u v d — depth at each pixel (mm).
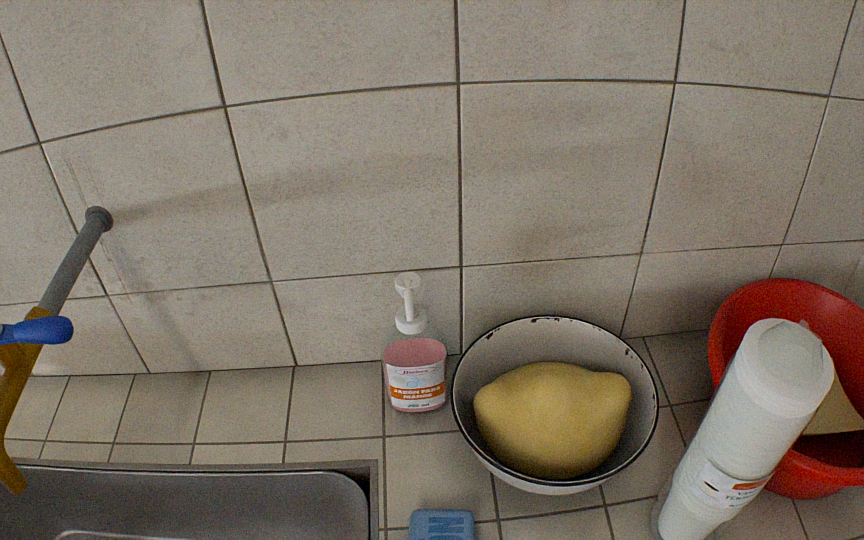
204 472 581
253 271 587
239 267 582
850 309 566
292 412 636
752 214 569
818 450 531
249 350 667
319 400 647
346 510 632
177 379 677
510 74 459
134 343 651
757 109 481
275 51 433
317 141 492
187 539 692
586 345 611
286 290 607
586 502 531
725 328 582
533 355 632
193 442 607
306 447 600
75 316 615
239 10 406
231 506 625
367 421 623
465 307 639
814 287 593
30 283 575
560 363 591
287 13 412
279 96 461
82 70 420
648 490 533
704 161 522
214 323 634
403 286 518
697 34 432
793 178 537
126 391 664
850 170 529
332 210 543
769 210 566
